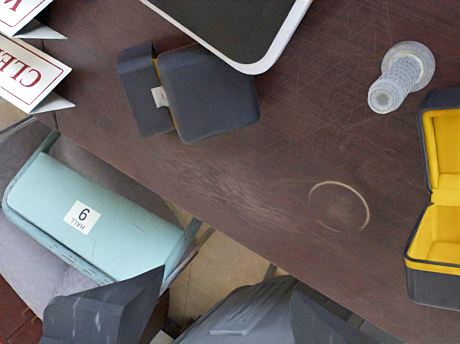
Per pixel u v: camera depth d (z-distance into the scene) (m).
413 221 0.360
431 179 0.294
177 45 0.396
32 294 1.609
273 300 0.842
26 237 1.554
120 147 0.551
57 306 0.146
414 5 0.262
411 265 0.250
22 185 0.899
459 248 0.292
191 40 0.383
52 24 0.483
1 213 1.531
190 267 2.205
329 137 0.360
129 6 0.400
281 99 0.366
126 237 0.796
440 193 0.293
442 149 0.285
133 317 0.171
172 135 0.477
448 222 0.295
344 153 0.361
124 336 0.163
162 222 0.797
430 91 0.286
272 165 0.417
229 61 0.303
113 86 0.486
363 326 0.924
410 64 0.265
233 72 0.329
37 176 0.902
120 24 0.421
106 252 0.789
